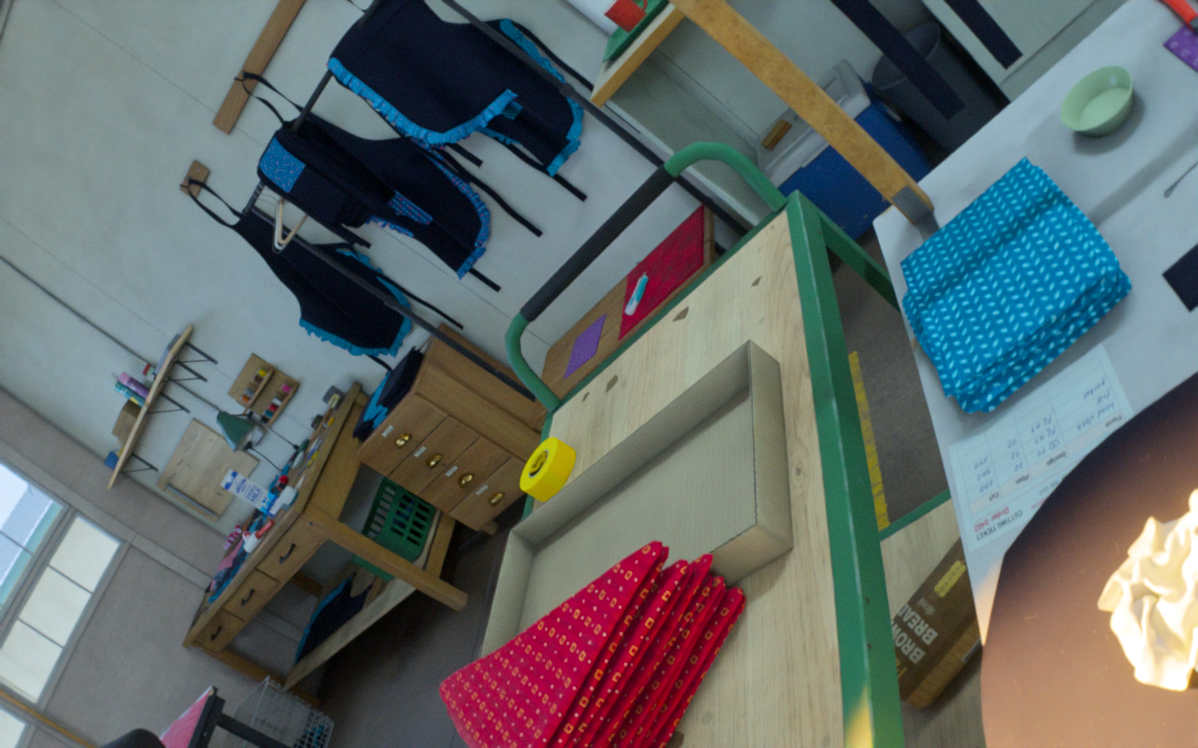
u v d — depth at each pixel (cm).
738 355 86.8
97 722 344.4
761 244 107.4
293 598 463.2
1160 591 38.5
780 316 92.7
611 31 243.3
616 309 294.1
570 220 303.7
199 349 365.7
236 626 375.6
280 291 339.3
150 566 413.9
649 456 97.5
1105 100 65.6
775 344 90.1
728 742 60.5
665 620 65.9
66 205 321.6
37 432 407.1
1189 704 34.0
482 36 259.8
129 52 274.1
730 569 70.5
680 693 66.2
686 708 66.4
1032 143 73.1
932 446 171.9
